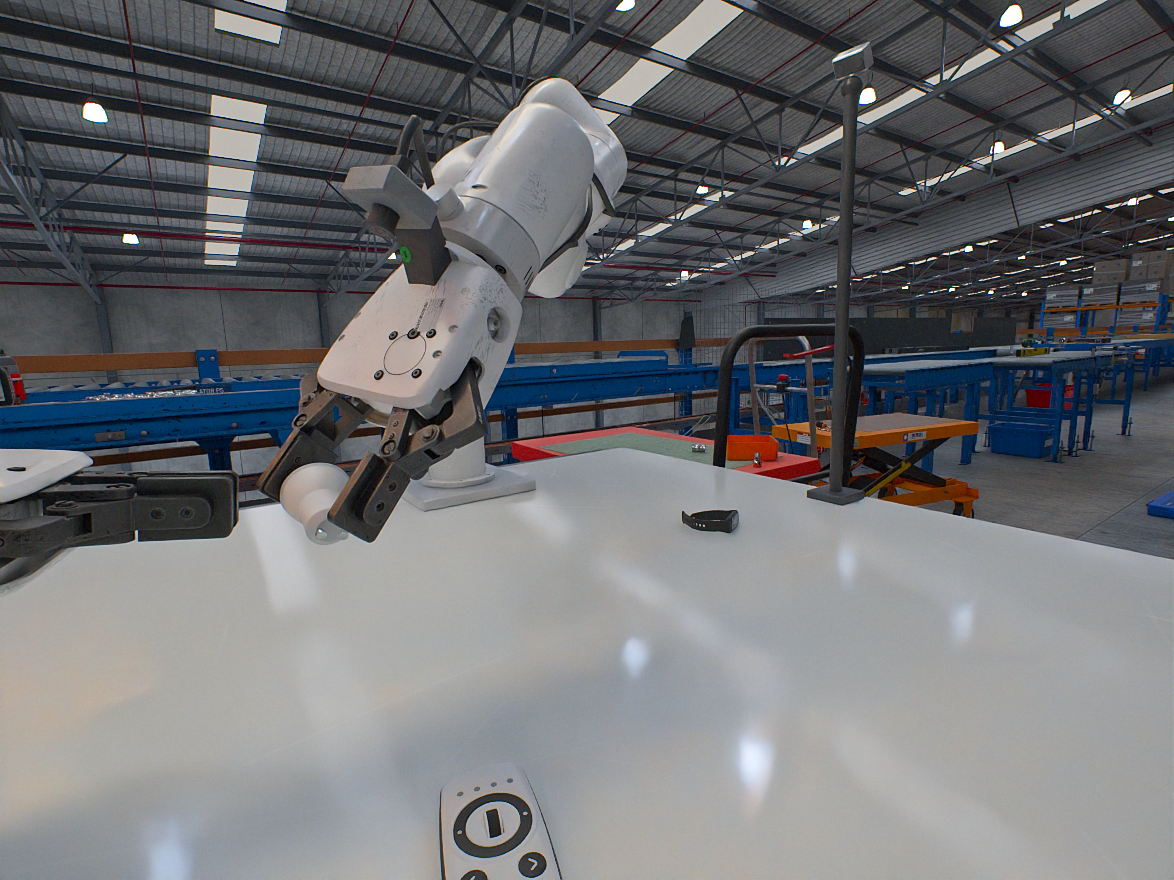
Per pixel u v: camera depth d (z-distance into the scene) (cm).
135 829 30.1
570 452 178.0
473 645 47.4
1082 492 343.0
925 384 367.9
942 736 35.2
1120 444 480.2
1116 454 442.9
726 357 116.6
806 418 422.8
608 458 122.0
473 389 31.7
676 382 399.1
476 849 25.8
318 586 60.2
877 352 650.8
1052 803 30.1
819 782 31.8
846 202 79.9
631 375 371.7
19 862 28.4
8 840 29.7
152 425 190.8
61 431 178.1
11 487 24.5
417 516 84.1
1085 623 48.2
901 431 260.2
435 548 70.5
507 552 68.4
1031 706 37.8
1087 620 48.7
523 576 61.2
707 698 39.5
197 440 240.3
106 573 65.6
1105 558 61.7
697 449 170.9
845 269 81.2
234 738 36.9
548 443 196.5
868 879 26.1
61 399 214.9
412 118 32.4
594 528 76.3
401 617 52.7
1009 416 442.7
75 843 29.4
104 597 59.1
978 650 44.5
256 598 57.7
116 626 52.7
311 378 37.1
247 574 64.0
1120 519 293.1
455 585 59.4
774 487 94.5
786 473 151.9
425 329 32.4
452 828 26.9
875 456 266.3
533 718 37.9
